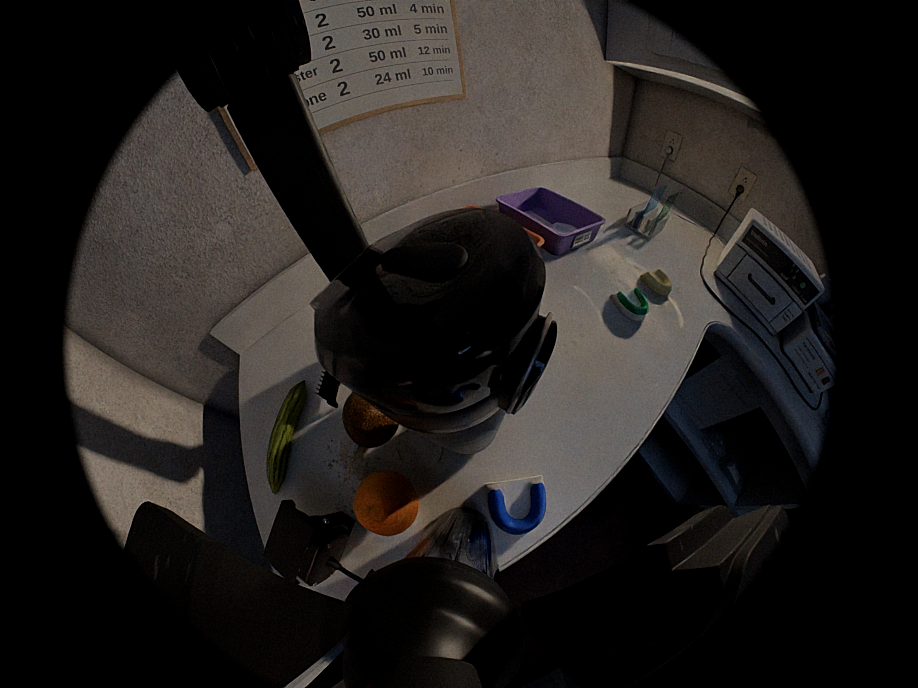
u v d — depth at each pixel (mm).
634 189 614
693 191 440
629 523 698
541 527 195
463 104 304
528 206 519
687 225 466
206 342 341
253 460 272
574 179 597
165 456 224
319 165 115
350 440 281
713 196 383
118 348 164
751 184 220
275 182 105
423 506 227
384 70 195
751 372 247
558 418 260
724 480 364
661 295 332
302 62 61
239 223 259
